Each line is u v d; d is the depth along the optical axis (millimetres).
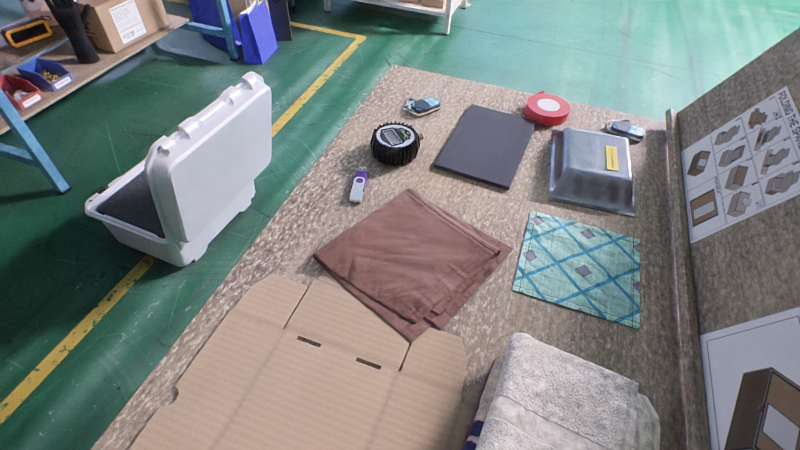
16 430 1186
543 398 419
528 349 451
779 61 648
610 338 519
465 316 533
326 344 501
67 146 1987
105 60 2158
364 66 2548
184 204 1246
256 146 1483
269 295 542
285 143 2048
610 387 435
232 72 2459
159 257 1549
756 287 472
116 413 1222
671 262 599
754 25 3084
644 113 2303
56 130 2063
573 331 524
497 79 2493
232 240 1649
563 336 519
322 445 429
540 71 2568
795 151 530
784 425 377
